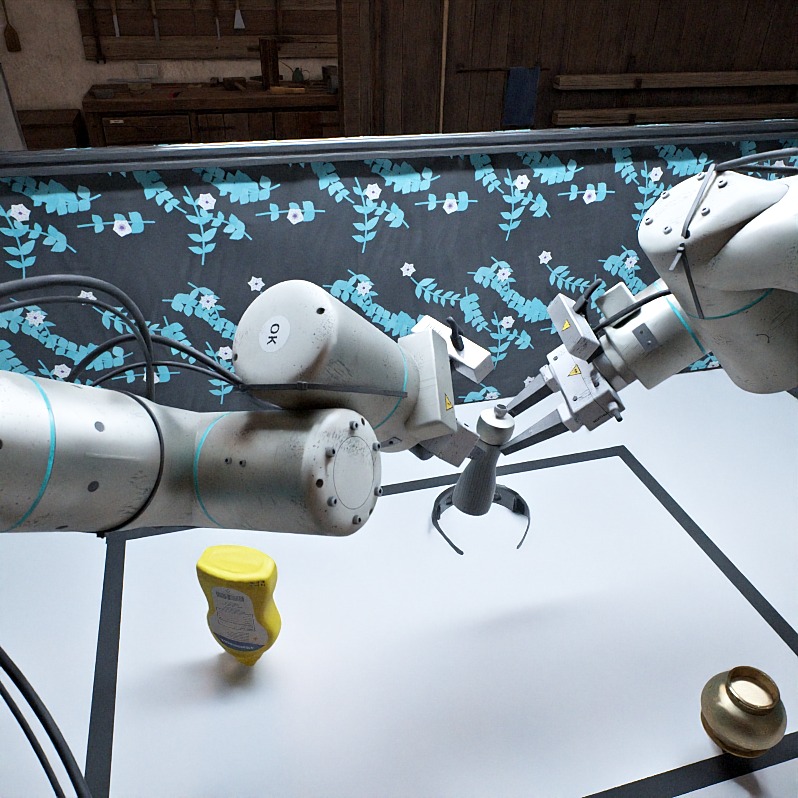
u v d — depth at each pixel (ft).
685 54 11.040
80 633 3.297
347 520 1.795
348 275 4.318
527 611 3.458
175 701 3.008
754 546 3.873
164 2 16.297
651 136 4.308
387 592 3.544
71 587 3.534
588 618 3.428
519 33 10.233
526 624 3.390
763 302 2.069
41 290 3.886
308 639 3.292
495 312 4.754
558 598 3.532
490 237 4.458
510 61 10.401
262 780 2.727
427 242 4.361
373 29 9.706
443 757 2.819
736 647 3.299
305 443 1.722
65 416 1.495
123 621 3.361
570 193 4.461
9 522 1.447
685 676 3.160
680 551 3.829
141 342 1.733
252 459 1.784
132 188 3.745
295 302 1.798
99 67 16.685
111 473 1.571
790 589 3.611
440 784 2.727
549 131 4.158
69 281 1.363
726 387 5.318
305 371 1.731
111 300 4.017
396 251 4.340
